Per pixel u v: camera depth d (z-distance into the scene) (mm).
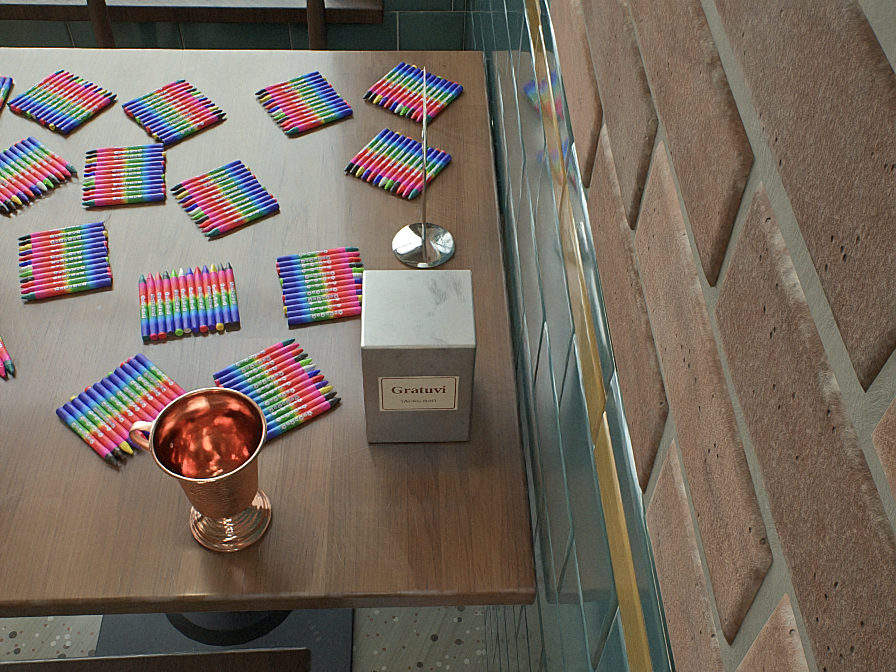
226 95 1287
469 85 1315
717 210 370
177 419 818
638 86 494
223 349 1016
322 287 1066
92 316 1040
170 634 1591
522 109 971
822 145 280
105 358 1005
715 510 378
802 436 296
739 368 350
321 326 1039
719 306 371
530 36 917
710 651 391
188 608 853
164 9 1770
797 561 302
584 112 637
